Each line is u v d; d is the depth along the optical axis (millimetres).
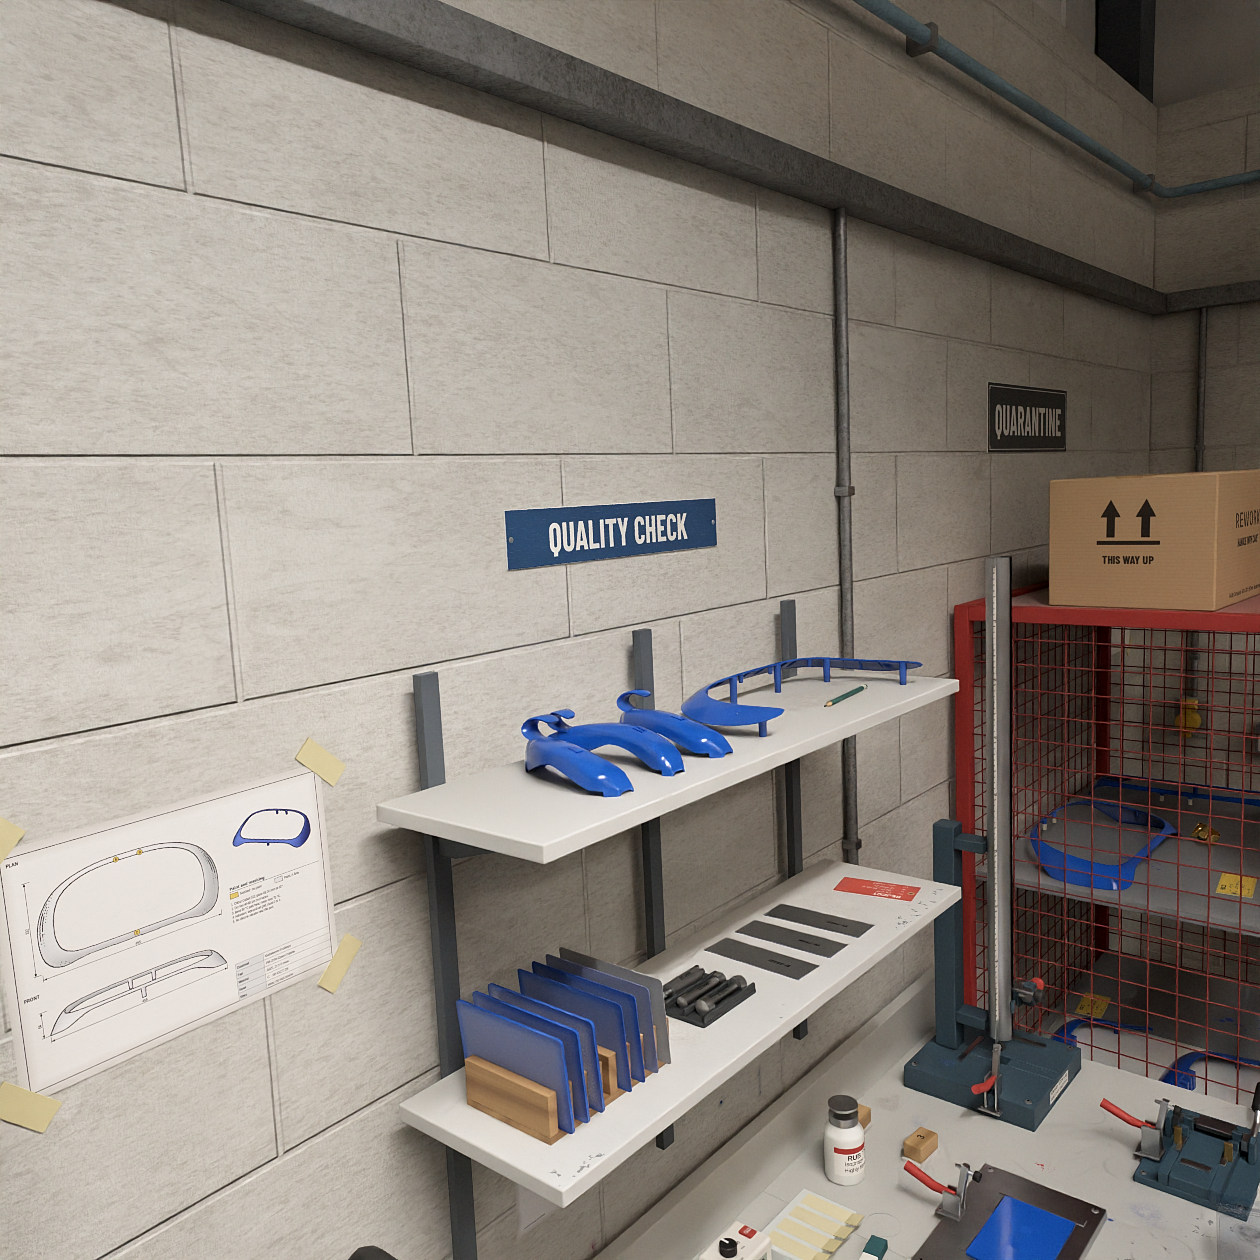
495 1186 1281
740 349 1588
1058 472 2661
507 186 1219
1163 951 3420
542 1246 1349
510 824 989
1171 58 3200
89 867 898
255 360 992
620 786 1067
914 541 2065
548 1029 1058
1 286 829
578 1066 1041
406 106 1108
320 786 1065
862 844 1960
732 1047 1198
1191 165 3095
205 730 971
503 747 1256
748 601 1636
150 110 909
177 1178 973
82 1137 907
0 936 849
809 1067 1847
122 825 917
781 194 1651
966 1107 1855
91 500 886
